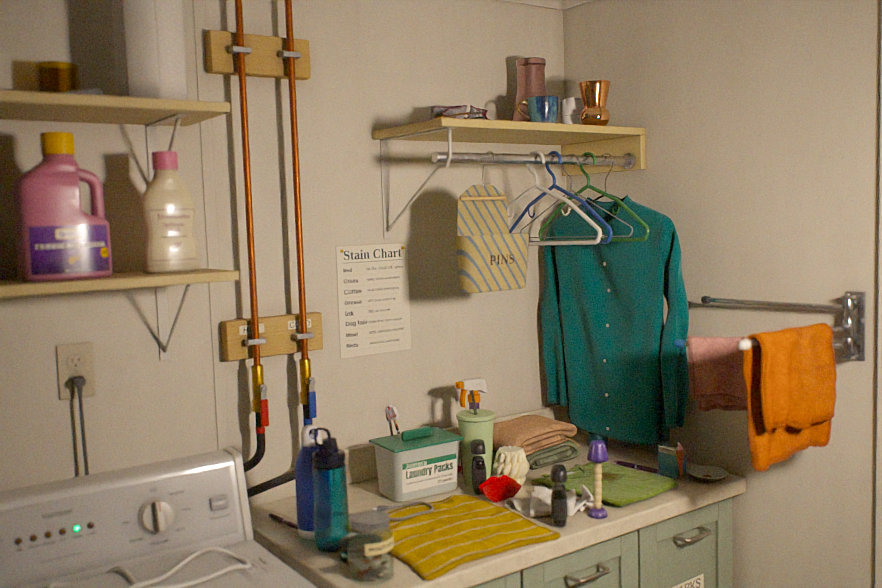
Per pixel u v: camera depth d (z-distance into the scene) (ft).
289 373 6.652
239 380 6.416
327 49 6.699
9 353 5.496
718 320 6.915
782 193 6.355
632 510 6.127
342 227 6.857
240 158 6.331
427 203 7.324
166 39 5.348
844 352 5.916
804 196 6.211
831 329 5.688
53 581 4.987
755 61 6.457
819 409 5.671
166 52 5.351
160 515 5.291
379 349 7.109
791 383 5.510
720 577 6.797
